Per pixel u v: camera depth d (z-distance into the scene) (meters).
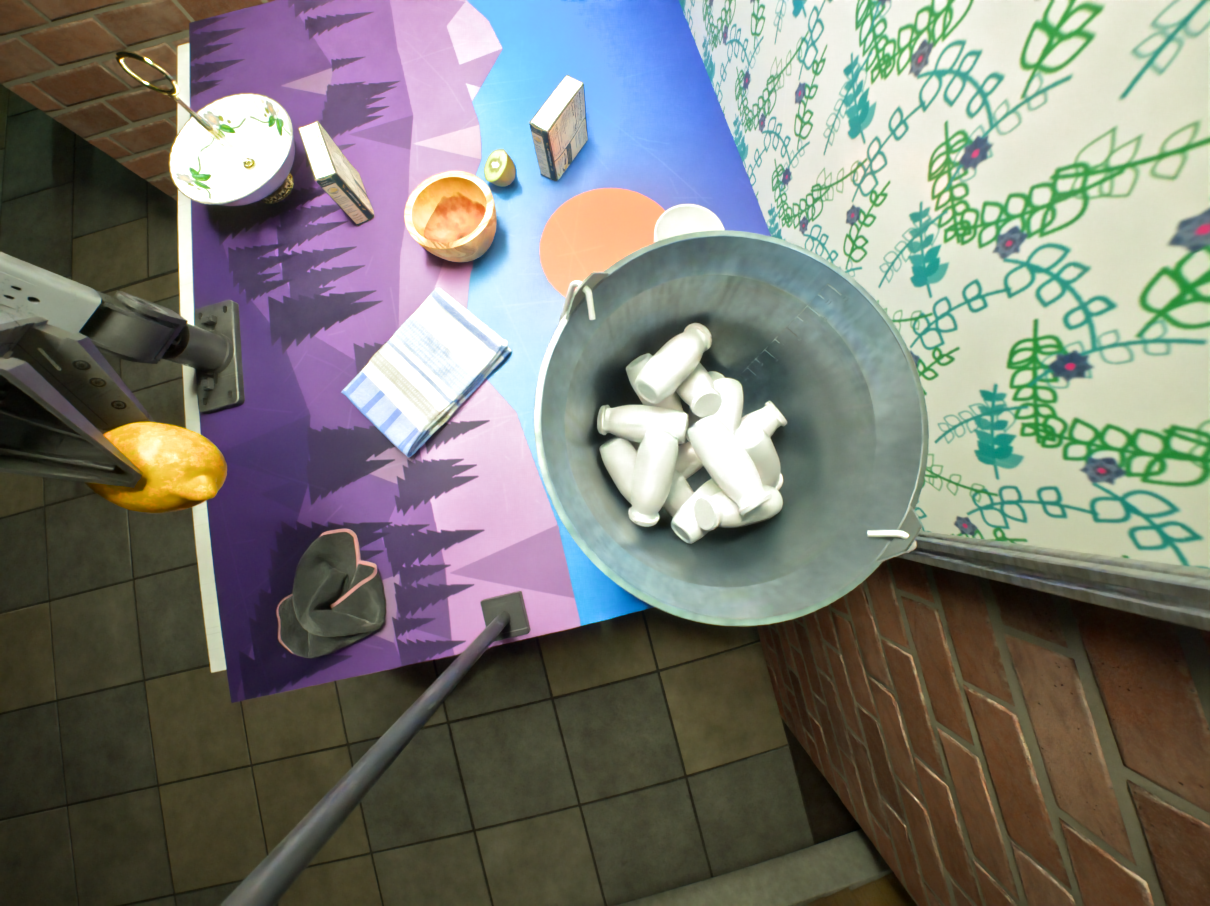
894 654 0.540
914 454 0.251
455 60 0.570
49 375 0.219
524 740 1.227
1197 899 0.235
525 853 1.175
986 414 0.283
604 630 1.281
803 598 0.240
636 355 0.395
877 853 1.098
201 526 0.468
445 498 0.473
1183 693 0.226
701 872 1.170
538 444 0.245
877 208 0.335
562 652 1.270
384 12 0.584
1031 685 0.334
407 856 1.168
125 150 1.004
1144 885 0.267
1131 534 0.207
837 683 0.756
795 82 0.390
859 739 0.712
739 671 1.265
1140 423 0.193
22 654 1.238
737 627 1.285
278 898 0.123
